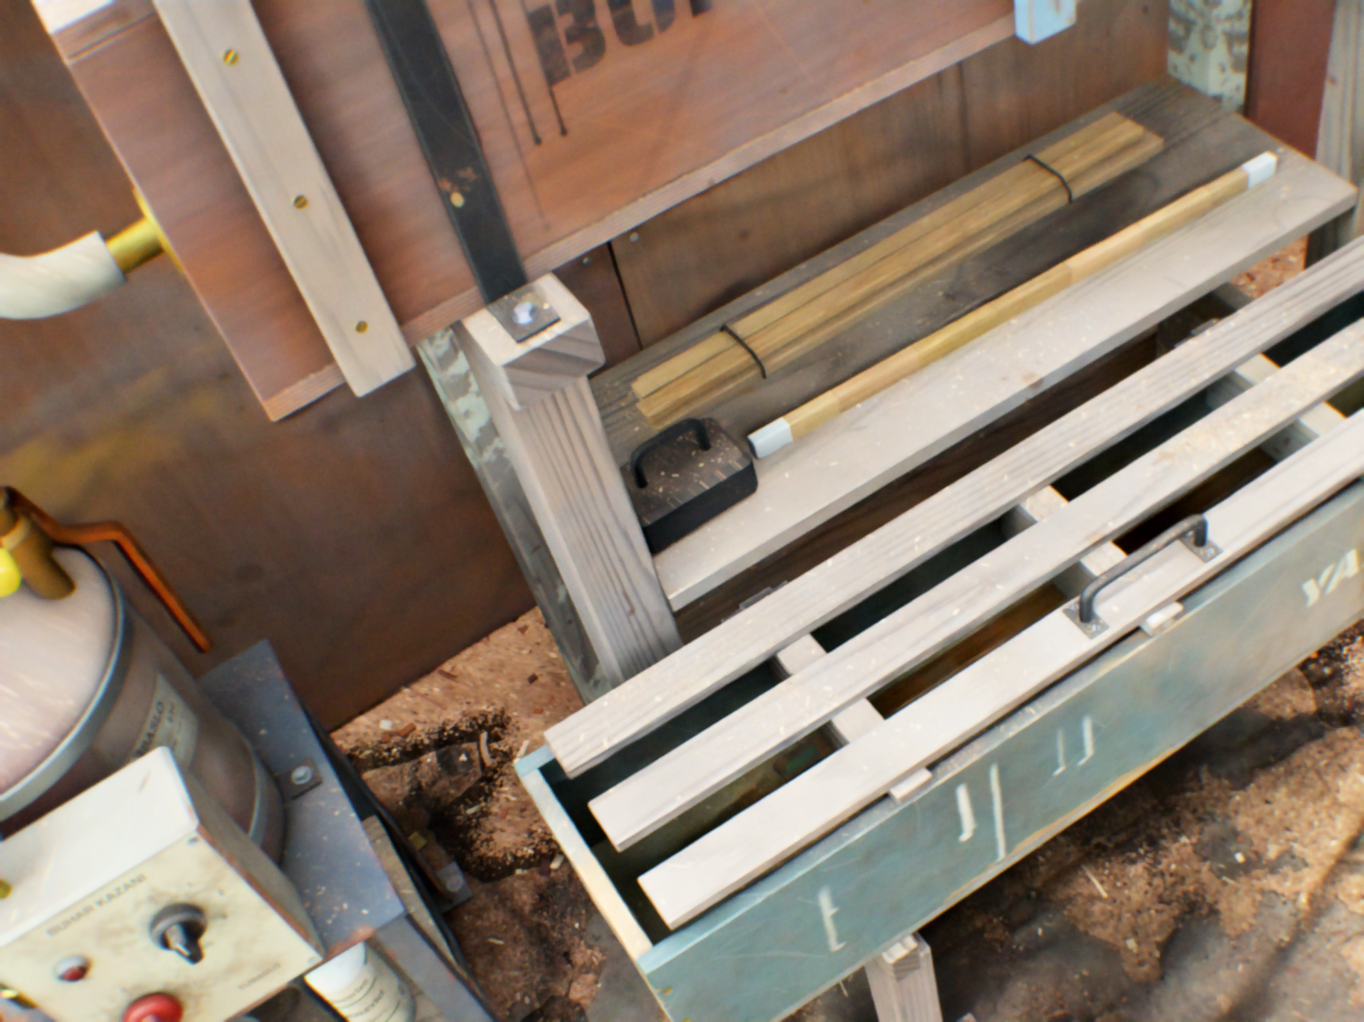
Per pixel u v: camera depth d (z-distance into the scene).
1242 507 1.093
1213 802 1.617
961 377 1.243
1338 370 1.159
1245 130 1.384
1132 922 1.550
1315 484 1.094
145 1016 0.965
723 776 1.030
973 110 1.768
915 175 1.789
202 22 0.655
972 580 1.094
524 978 1.631
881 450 1.208
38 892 0.882
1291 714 1.666
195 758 1.046
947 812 1.069
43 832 0.910
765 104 0.889
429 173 0.796
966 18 0.928
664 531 1.164
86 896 0.881
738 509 1.195
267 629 1.695
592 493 1.029
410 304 0.845
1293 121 2.077
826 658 1.074
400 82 0.747
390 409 1.591
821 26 0.872
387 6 0.716
